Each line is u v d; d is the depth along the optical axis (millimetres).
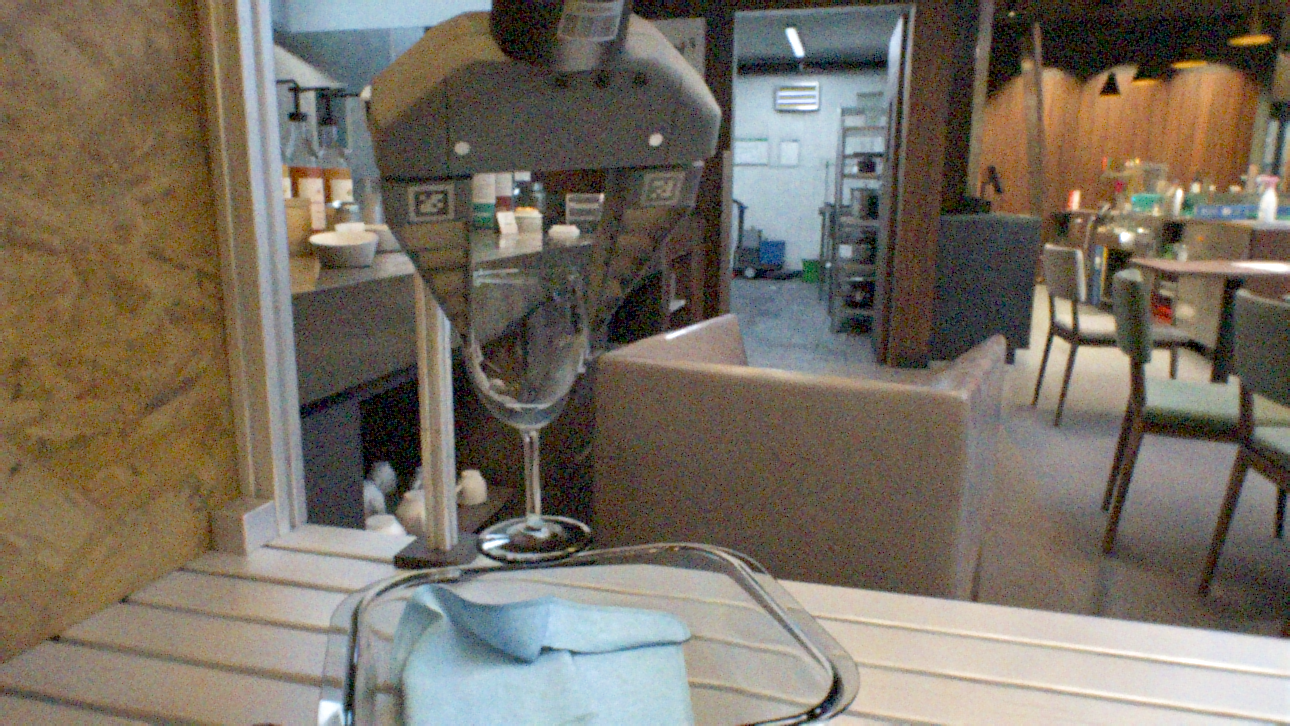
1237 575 2356
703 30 5081
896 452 1392
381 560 721
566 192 4468
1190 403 2362
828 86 10335
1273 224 4841
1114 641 595
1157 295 6421
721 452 1540
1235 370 4993
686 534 1605
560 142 330
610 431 1651
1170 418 2331
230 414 746
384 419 1799
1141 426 2387
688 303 4988
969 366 1560
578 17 284
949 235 5245
